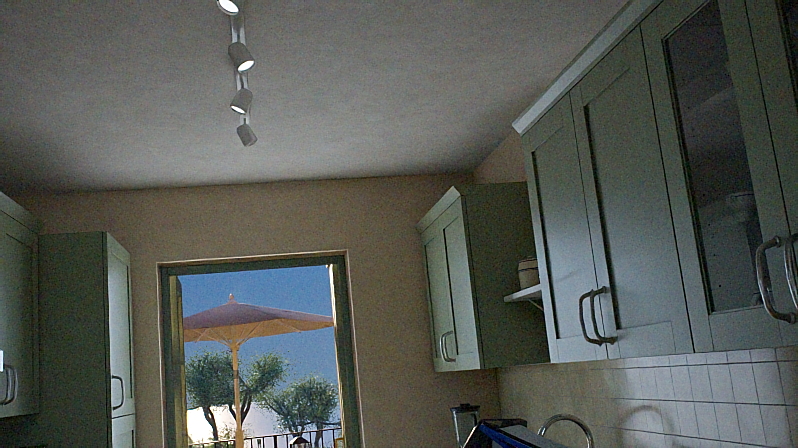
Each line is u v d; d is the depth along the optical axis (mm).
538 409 3437
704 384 2129
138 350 3787
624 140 1830
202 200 3987
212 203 3992
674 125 1597
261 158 3617
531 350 3191
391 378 3965
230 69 2572
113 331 3325
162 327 3972
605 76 1889
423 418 3951
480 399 4019
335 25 2326
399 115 3203
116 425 3219
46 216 3842
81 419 3111
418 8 2270
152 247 3897
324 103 2976
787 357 1785
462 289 3367
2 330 2703
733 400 2001
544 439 1092
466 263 3246
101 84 2590
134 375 3761
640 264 1791
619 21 1765
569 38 2593
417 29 2409
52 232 3831
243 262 4132
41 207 3847
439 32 2447
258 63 2546
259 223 4012
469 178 4256
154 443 3714
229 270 4115
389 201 4153
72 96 2666
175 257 3906
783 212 1285
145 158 3442
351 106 3039
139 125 3016
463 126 3436
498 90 3023
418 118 3265
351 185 4136
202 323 5975
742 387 1960
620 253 1886
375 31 2394
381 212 4133
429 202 4189
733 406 2003
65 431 3092
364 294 4029
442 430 3955
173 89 2693
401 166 4004
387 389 3950
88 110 2809
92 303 3207
